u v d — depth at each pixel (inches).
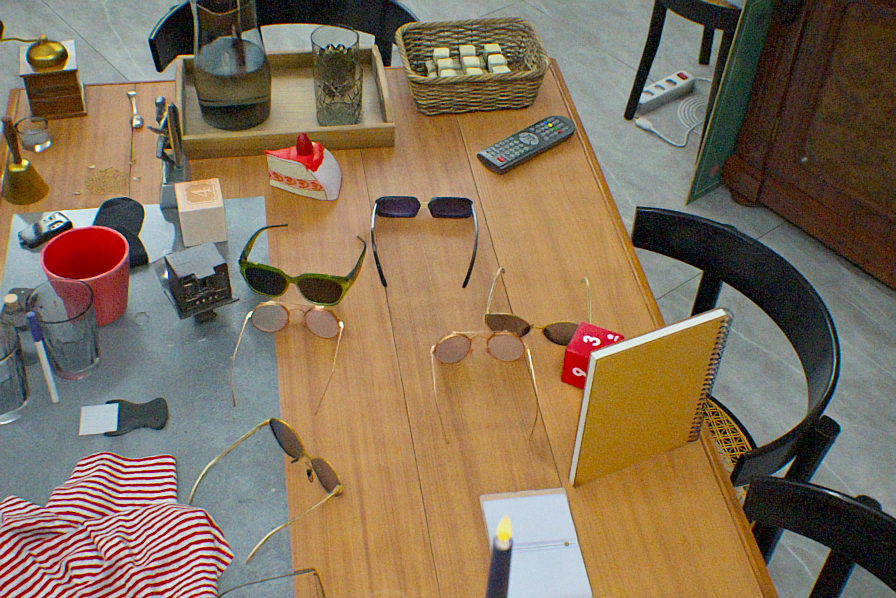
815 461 58.27
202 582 48.07
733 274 67.73
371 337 59.87
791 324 65.00
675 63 134.90
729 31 110.06
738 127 113.02
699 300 70.70
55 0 139.74
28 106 73.28
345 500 52.47
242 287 62.12
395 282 62.92
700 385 52.50
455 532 51.46
